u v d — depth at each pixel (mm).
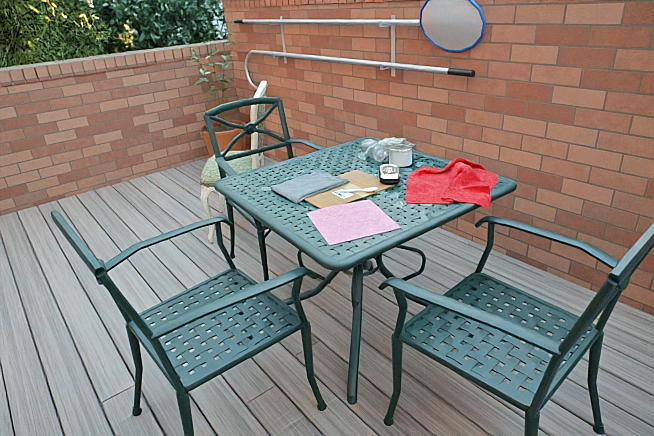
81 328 2227
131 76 3824
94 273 1024
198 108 4285
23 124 3448
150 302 2386
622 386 1712
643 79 1783
